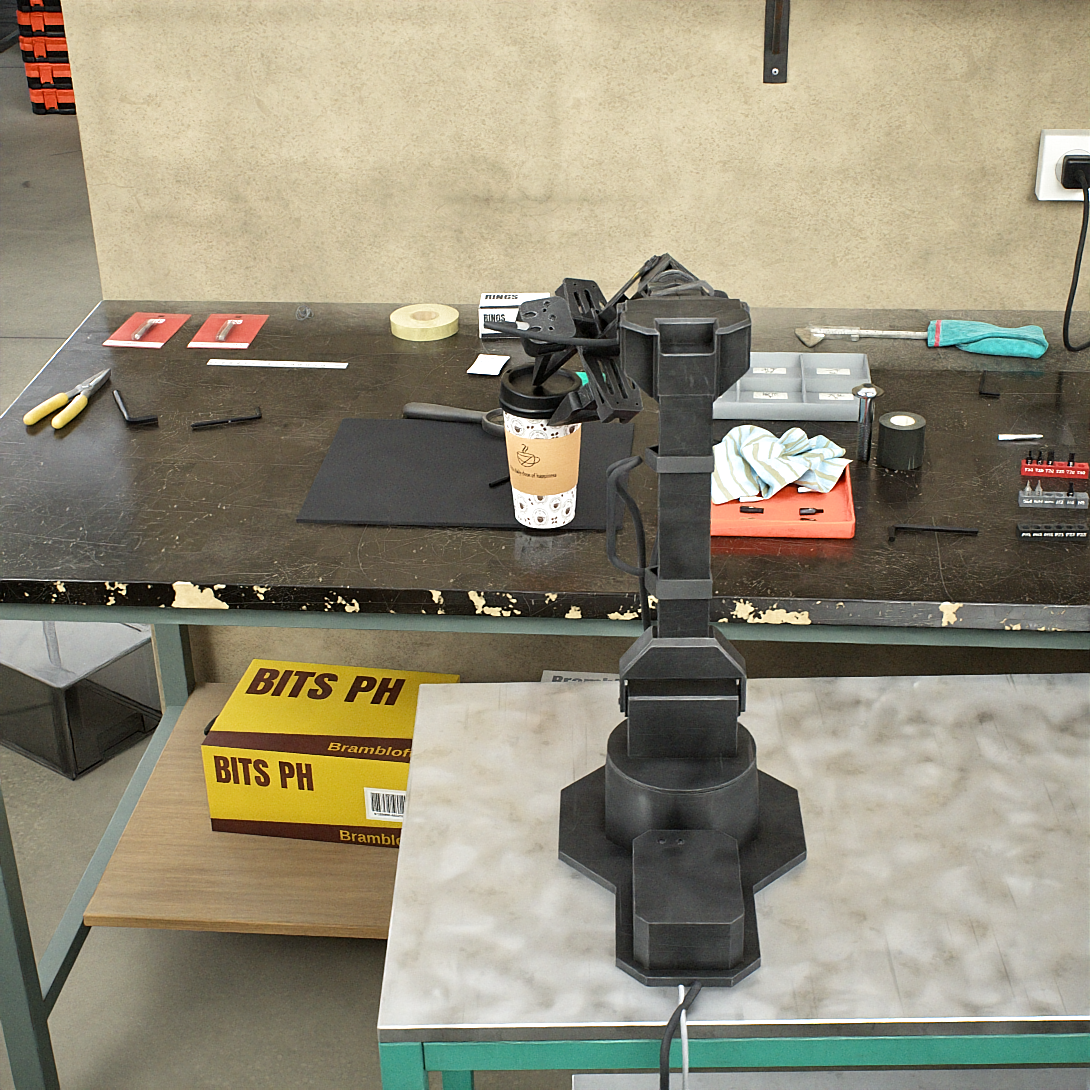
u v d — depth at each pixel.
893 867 1.503
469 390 2.252
